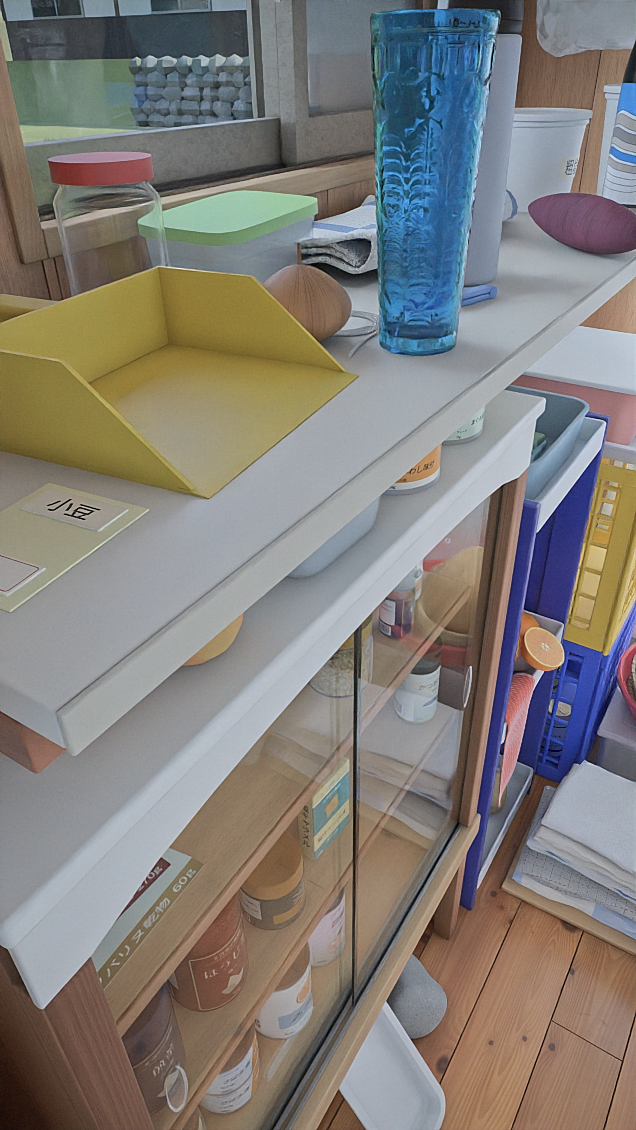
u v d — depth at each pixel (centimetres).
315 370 51.7
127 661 27.5
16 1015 37.6
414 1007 107.8
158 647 28.7
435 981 112.1
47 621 29.6
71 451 40.1
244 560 33.0
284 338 52.3
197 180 85.0
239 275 51.3
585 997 116.4
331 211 100.1
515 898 130.2
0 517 36.1
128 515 36.1
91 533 34.8
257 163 92.8
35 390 38.9
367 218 94.3
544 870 125.0
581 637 129.1
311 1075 81.4
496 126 63.6
